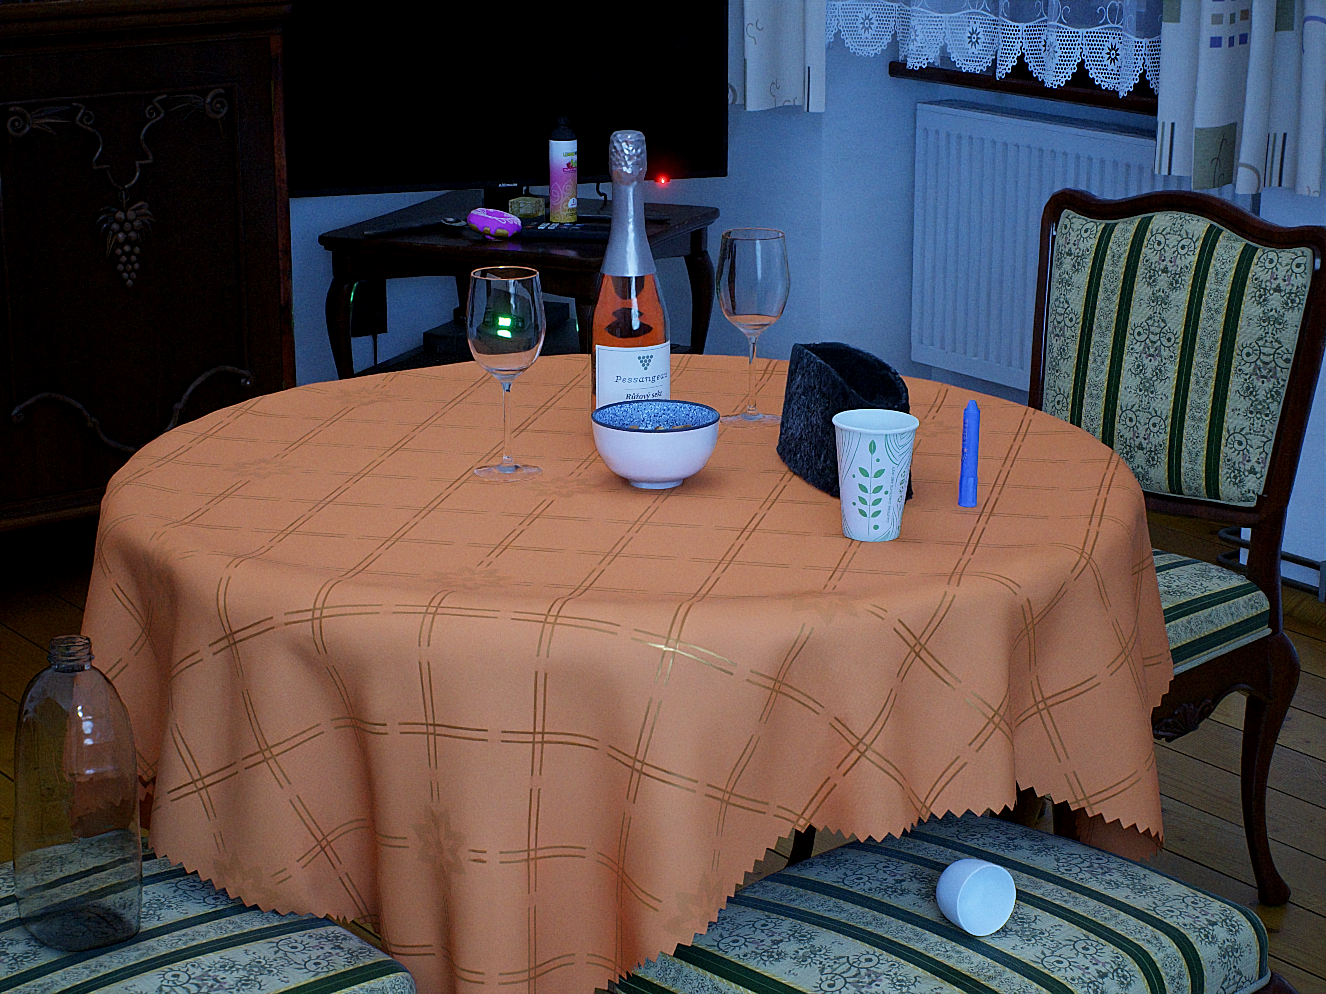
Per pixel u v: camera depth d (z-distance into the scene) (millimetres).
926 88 5762
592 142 5417
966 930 2422
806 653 2344
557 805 2360
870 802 2374
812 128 5641
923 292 5748
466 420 3007
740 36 5506
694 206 5579
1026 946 2421
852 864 2591
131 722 2659
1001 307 5567
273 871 2465
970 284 5619
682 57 5425
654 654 2311
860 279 5768
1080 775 2561
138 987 2339
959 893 2412
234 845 2472
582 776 2354
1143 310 3570
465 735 2332
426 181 5341
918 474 2792
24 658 4585
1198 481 3533
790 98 5515
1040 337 3724
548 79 5359
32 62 4576
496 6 5292
